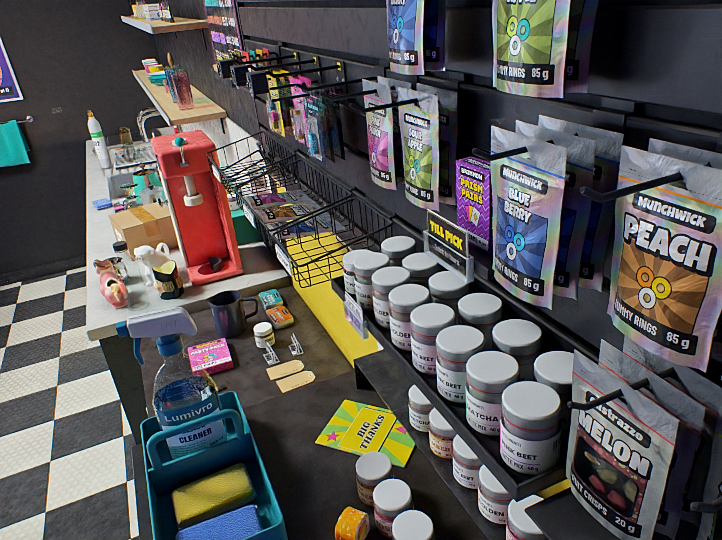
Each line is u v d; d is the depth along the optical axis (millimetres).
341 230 1170
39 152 3994
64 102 3939
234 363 1498
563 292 465
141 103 4128
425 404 772
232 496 779
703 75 377
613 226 481
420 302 672
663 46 398
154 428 904
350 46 886
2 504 2348
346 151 1022
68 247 4304
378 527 728
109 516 2234
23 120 3829
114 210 2645
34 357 3309
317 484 815
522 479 518
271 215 1116
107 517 2231
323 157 957
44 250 4247
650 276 382
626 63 428
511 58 449
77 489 2375
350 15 856
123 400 1817
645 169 372
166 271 1848
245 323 1625
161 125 4236
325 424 923
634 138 439
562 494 500
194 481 810
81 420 2765
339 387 1004
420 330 631
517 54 442
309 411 955
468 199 589
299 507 783
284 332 1610
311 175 1266
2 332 3605
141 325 759
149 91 2795
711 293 350
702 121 403
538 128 450
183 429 788
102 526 2196
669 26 390
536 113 532
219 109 2198
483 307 647
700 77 379
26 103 3857
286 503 791
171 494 805
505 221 471
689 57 383
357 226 1116
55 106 3928
